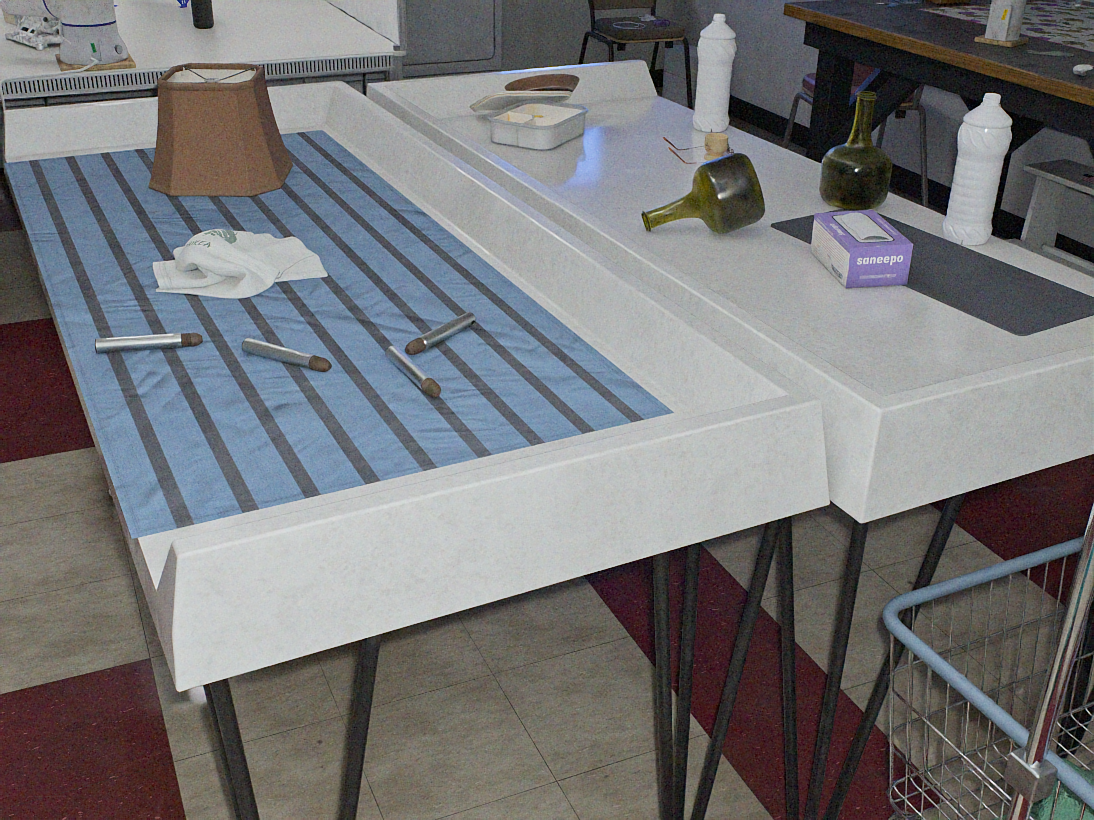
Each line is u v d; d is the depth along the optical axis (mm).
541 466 1239
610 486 1284
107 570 2604
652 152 2585
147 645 2383
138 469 1370
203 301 1808
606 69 2996
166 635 1142
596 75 2984
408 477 1368
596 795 2053
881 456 1387
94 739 2149
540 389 1569
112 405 1507
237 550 1111
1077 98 2911
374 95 2731
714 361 1509
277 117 2697
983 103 2019
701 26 6396
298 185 2327
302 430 1459
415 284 1885
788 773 1801
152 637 2405
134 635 2410
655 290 1674
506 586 1261
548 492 1250
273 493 1330
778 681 2323
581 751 2145
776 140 5848
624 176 2424
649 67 6742
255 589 1131
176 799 2027
